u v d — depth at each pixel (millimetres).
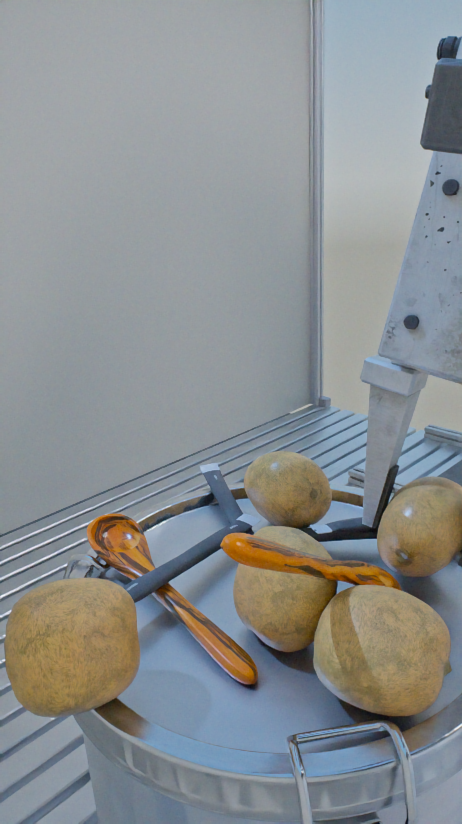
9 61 718
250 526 337
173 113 890
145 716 232
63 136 783
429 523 271
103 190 839
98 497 933
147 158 876
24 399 824
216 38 914
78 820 454
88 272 850
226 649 251
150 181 888
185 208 942
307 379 1251
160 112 875
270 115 1023
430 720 215
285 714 230
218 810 206
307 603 242
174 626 279
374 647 213
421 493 281
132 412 956
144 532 356
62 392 862
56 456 878
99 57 794
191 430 1054
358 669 212
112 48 803
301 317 1195
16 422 823
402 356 254
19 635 210
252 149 1012
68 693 208
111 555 308
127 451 966
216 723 227
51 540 827
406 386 271
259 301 1102
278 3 983
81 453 907
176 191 924
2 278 768
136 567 302
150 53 844
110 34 797
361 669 212
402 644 212
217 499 369
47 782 485
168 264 943
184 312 986
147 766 214
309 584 242
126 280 896
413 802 196
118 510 897
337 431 1132
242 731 223
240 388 1117
